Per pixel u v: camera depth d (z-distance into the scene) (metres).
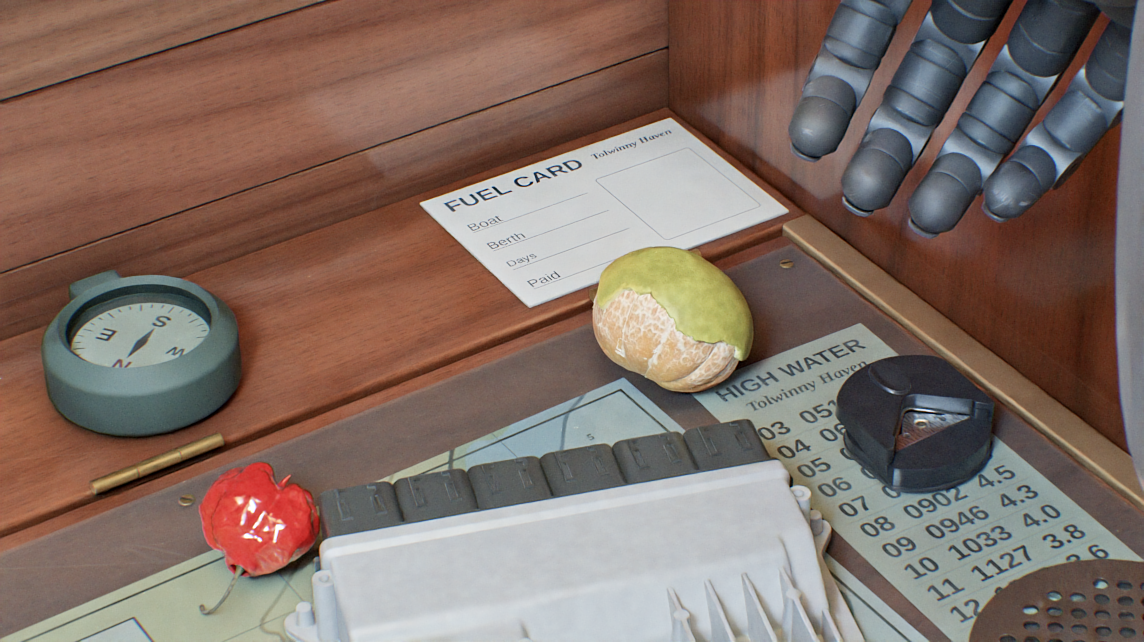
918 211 0.901
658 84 1.382
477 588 1.007
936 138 1.189
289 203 1.282
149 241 1.246
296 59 1.241
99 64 1.181
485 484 1.059
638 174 1.330
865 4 0.911
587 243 1.279
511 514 1.040
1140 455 0.257
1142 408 0.254
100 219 1.223
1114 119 0.883
